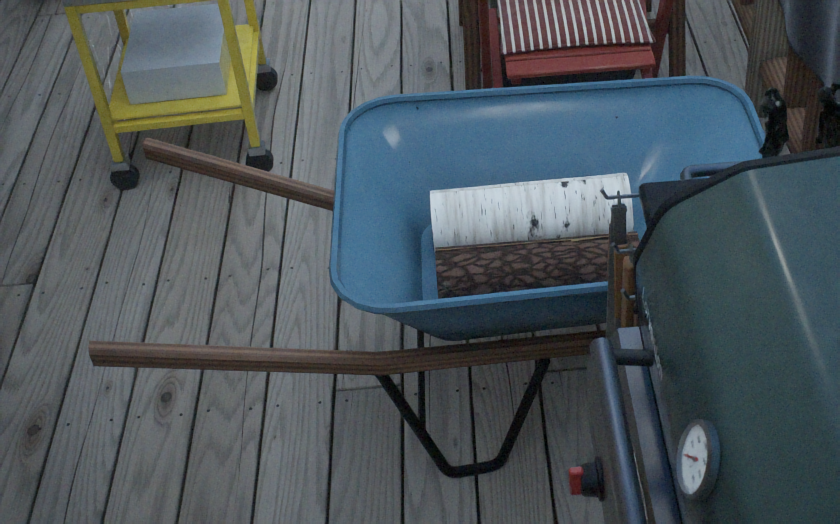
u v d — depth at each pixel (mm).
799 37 2631
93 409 2480
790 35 2680
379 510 2261
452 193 2257
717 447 1062
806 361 1072
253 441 2400
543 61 2627
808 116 2721
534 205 2238
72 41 3605
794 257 1170
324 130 3207
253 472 2340
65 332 2655
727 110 2333
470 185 2392
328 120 3242
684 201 1298
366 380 2514
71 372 2582
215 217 2944
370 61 3461
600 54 2653
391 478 2318
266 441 2398
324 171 3070
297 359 2039
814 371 1061
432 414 2437
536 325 2108
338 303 2714
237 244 2863
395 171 2358
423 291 2240
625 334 1446
